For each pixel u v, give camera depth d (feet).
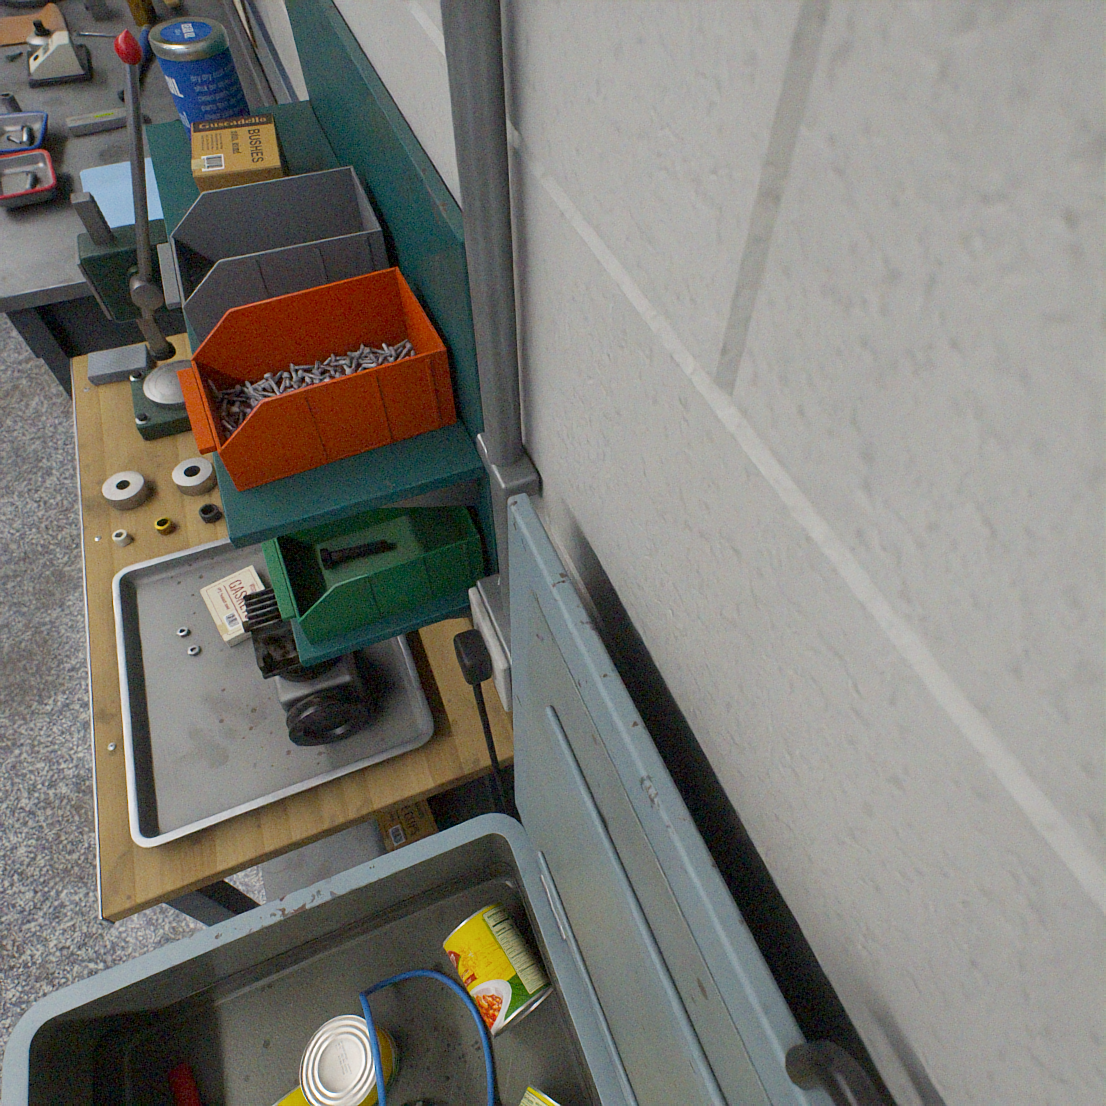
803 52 0.509
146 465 3.985
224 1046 2.637
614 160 0.796
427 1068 2.596
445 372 1.800
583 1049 2.145
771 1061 0.841
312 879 4.327
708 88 0.607
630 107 0.731
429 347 1.880
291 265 2.024
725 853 1.167
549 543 1.223
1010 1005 0.614
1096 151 0.351
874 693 0.652
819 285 0.555
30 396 8.115
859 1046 0.920
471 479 1.882
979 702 0.534
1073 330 0.386
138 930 5.078
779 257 0.588
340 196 2.282
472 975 2.569
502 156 1.037
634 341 0.894
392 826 4.303
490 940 2.602
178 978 2.380
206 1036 2.654
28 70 5.858
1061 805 0.494
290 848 2.894
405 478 1.829
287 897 2.377
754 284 0.647
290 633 2.715
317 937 2.632
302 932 2.521
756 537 0.762
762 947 1.142
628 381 0.948
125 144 5.301
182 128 2.848
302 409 1.702
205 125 2.517
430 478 1.830
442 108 1.359
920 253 0.460
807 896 0.923
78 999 2.222
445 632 3.389
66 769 5.723
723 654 0.933
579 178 0.894
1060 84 0.357
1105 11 0.332
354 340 2.038
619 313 0.910
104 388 4.332
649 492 0.997
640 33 0.676
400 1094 2.555
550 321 1.165
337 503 1.783
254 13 4.717
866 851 0.752
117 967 2.268
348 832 4.478
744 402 0.703
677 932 1.039
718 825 1.156
